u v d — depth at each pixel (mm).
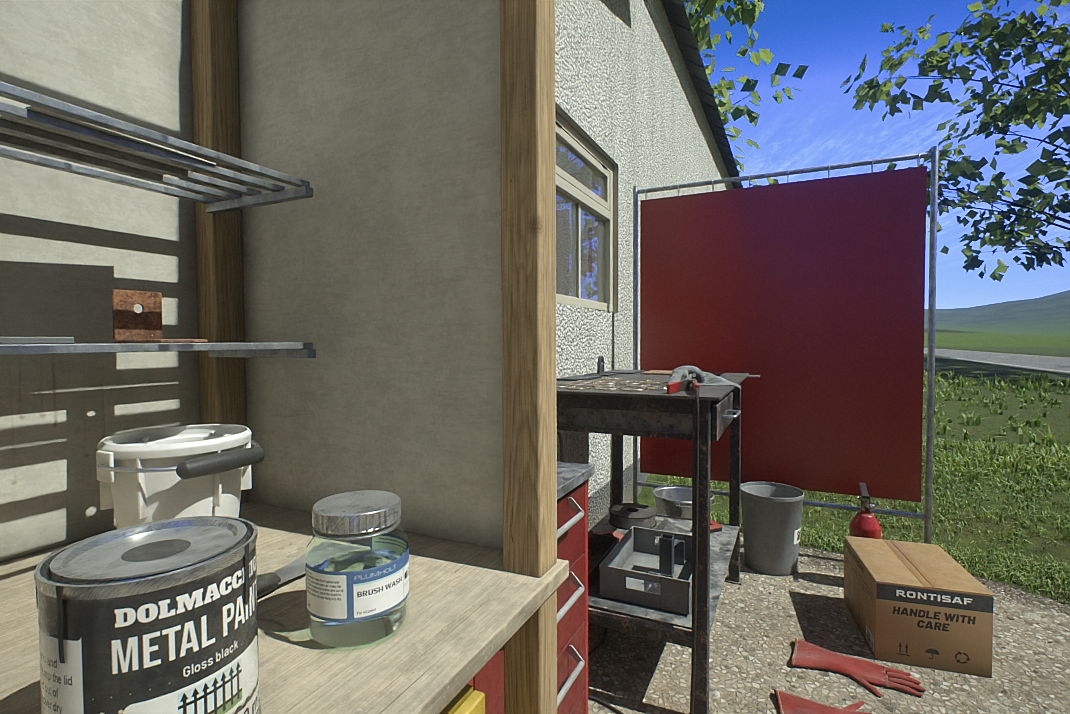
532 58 522
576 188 2397
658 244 2712
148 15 705
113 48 670
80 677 263
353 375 696
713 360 2611
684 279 2660
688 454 2677
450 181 621
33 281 601
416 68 637
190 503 541
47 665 268
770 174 2467
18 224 589
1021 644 1727
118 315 591
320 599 408
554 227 559
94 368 654
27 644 423
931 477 2233
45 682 271
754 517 2258
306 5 713
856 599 1852
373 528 417
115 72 672
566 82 2207
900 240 2263
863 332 2332
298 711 345
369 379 684
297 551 607
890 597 1628
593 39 2495
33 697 359
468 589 512
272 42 744
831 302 2382
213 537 333
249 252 778
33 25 599
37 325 605
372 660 399
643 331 2759
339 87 692
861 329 2335
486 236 601
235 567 305
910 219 2245
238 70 774
